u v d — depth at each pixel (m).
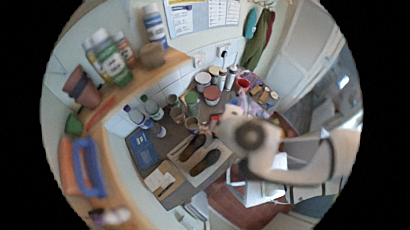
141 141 0.543
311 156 0.562
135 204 0.105
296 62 0.788
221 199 0.997
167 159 0.506
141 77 0.248
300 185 0.089
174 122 0.617
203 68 0.673
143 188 0.371
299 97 1.033
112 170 0.125
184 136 0.573
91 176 0.079
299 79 0.887
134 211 0.087
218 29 0.471
